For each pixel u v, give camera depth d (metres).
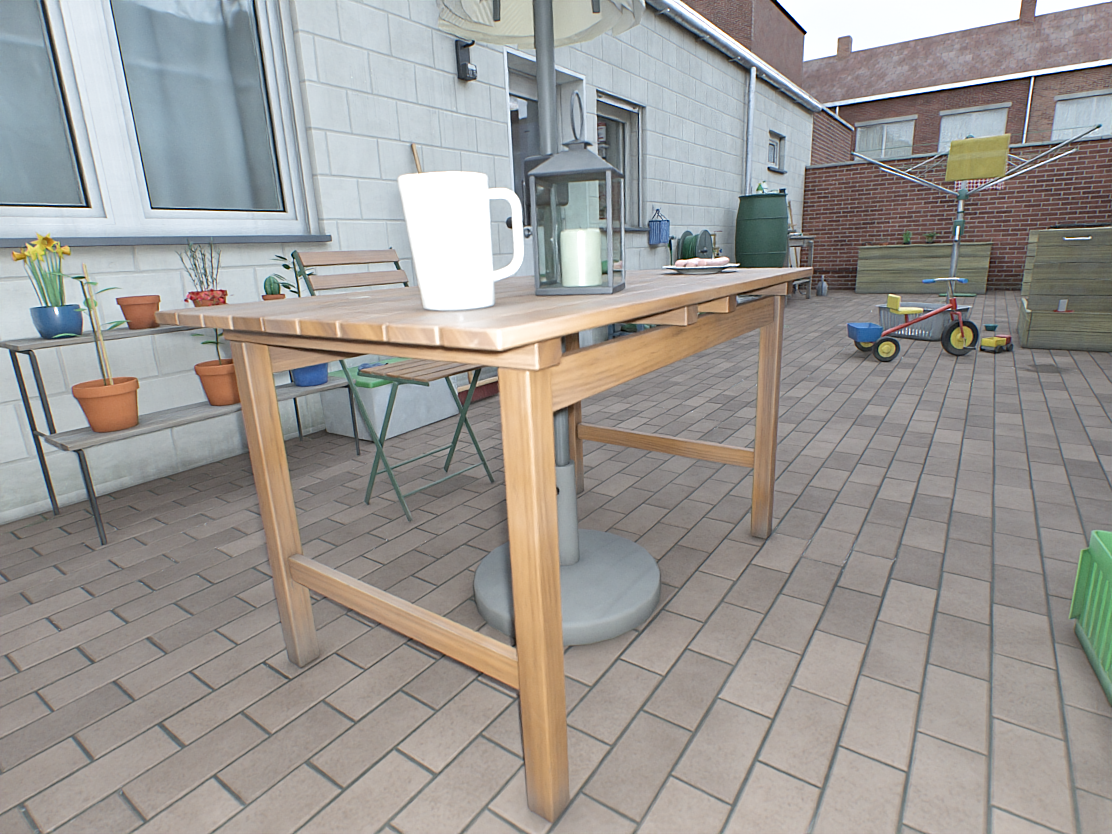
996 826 0.845
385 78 3.039
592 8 1.209
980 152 4.620
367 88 2.962
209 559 1.713
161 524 1.961
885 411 2.879
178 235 2.428
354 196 2.975
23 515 2.058
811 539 1.688
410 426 2.972
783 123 8.419
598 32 1.309
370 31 2.937
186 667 1.256
